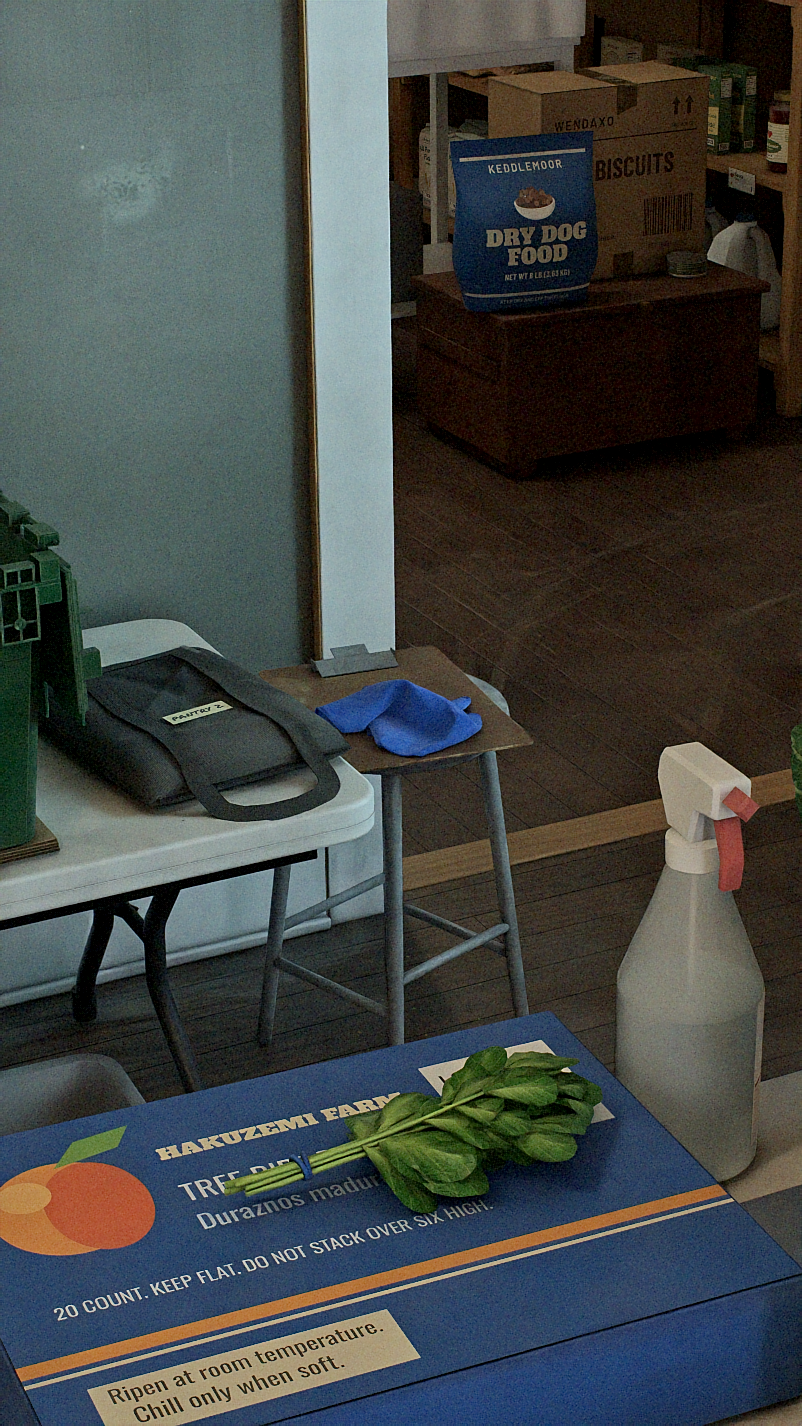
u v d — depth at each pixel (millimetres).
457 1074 1477
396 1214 1423
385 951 3331
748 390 5423
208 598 3251
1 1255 1392
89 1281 1369
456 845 3710
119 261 3040
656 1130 1498
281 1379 1292
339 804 2693
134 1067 3159
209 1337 1324
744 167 5607
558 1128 1439
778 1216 1535
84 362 3065
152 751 2716
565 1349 1319
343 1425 1277
